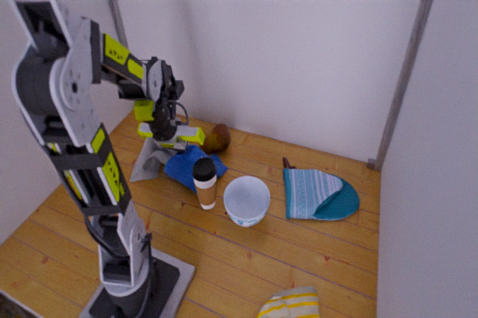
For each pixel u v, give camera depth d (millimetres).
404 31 656
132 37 987
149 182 859
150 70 569
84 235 747
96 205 500
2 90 683
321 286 626
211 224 748
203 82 960
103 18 918
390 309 493
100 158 411
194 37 887
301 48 770
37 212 806
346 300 604
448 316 290
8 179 730
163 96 681
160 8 885
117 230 485
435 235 360
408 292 420
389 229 605
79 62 360
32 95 334
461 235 294
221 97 961
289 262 667
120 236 495
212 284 642
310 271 650
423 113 510
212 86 953
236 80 903
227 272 659
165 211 784
